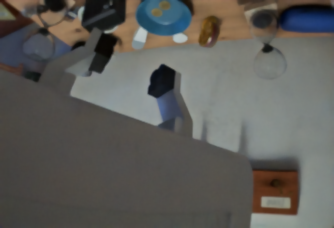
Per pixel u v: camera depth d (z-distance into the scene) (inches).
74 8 14.11
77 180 2.11
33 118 1.99
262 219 13.41
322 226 11.62
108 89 22.10
